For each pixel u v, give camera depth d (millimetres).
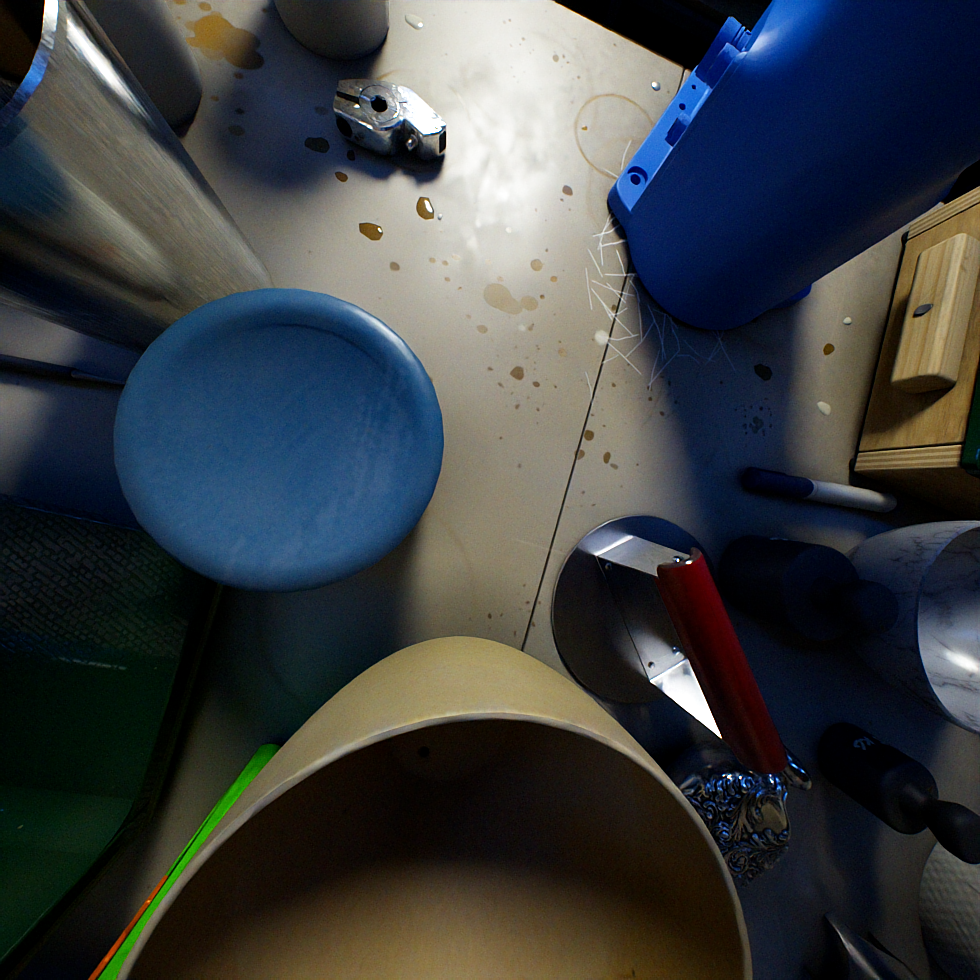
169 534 103
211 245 132
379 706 86
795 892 221
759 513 231
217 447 109
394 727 76
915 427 214
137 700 146
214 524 107
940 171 128
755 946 215
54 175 82
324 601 187
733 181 161
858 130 124
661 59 238
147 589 149
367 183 202
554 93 224
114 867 167
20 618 141
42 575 143
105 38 91
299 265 194
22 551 143
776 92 137
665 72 238
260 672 181
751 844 182
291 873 126
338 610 188
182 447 107
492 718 80
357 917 136
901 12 104
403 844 161
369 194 202
